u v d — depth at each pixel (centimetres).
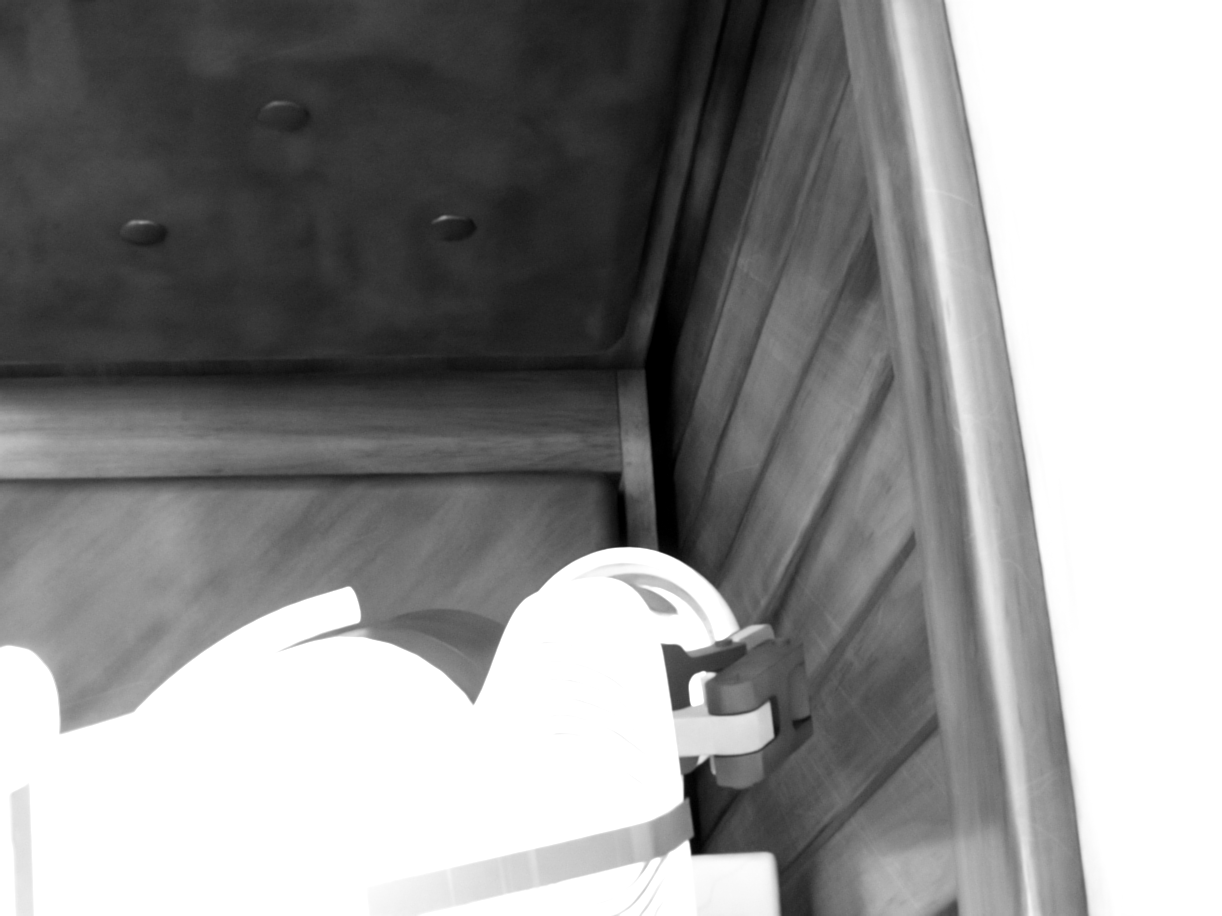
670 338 120.4
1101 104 43.7
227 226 88.5
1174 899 39.6
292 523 108.9
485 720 34.3
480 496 110.9
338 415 116.0
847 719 70.9
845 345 70.5
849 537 70.4
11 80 75.7
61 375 114.9
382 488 110.5
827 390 73.8
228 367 115.5
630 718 33.4
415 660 36.7
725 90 97.0
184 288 93.9
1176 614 39.8
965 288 51.8
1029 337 49.8
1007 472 49.5
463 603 107.9
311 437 115.1
